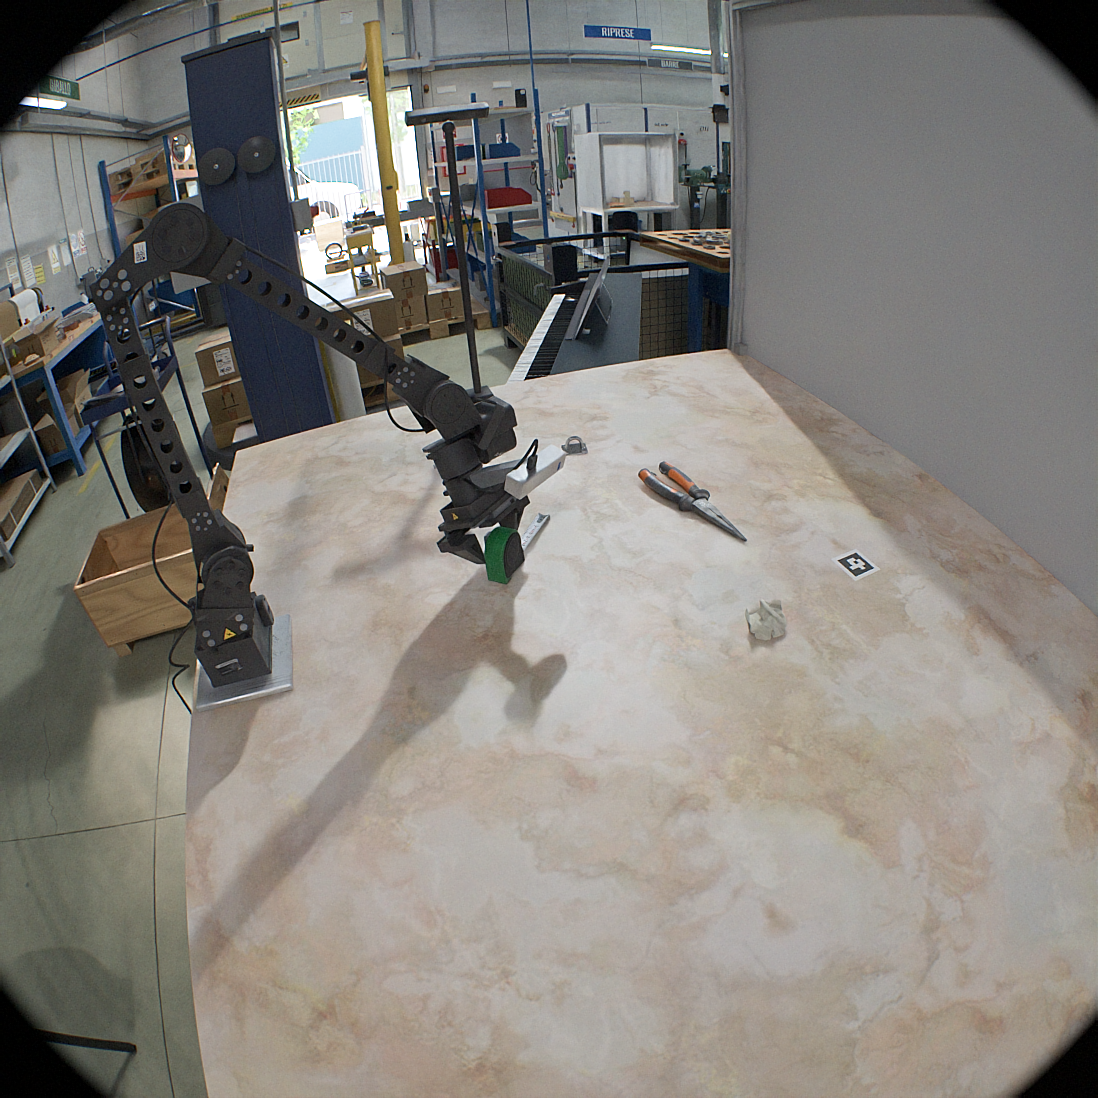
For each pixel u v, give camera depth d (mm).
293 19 6179
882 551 889
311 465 1213
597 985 451
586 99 8729
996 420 860
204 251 498
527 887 534
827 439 1176
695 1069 378
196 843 559
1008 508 882
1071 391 687
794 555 895
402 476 1144
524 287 3582
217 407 3086
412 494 1090
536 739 674
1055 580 798
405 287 4251
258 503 1112
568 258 2902
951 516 951
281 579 923
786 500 1010
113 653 2033
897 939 441
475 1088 374
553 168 6660
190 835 566
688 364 1508
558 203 6874
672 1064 384
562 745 666
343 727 695
